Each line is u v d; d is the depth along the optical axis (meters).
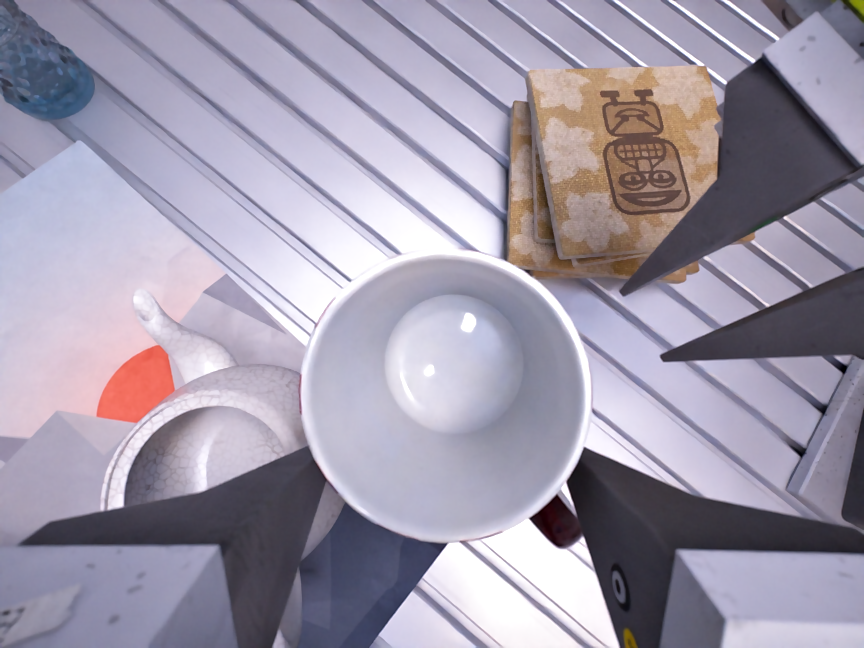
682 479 0.298
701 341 0.118
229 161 0.308
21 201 0.284
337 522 0.264
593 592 0.274
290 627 0.203
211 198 0.300
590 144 0.275
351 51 0.340
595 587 0.275
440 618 0.260
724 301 0.332
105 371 0.267
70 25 0.316
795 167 0.096
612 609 0.084
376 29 0.348
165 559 0.060
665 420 0.305
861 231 0.366
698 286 0.332
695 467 0.300
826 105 0.091
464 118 0.340
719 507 0.076
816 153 0.094
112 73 0.311
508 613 0.265
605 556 0.087
